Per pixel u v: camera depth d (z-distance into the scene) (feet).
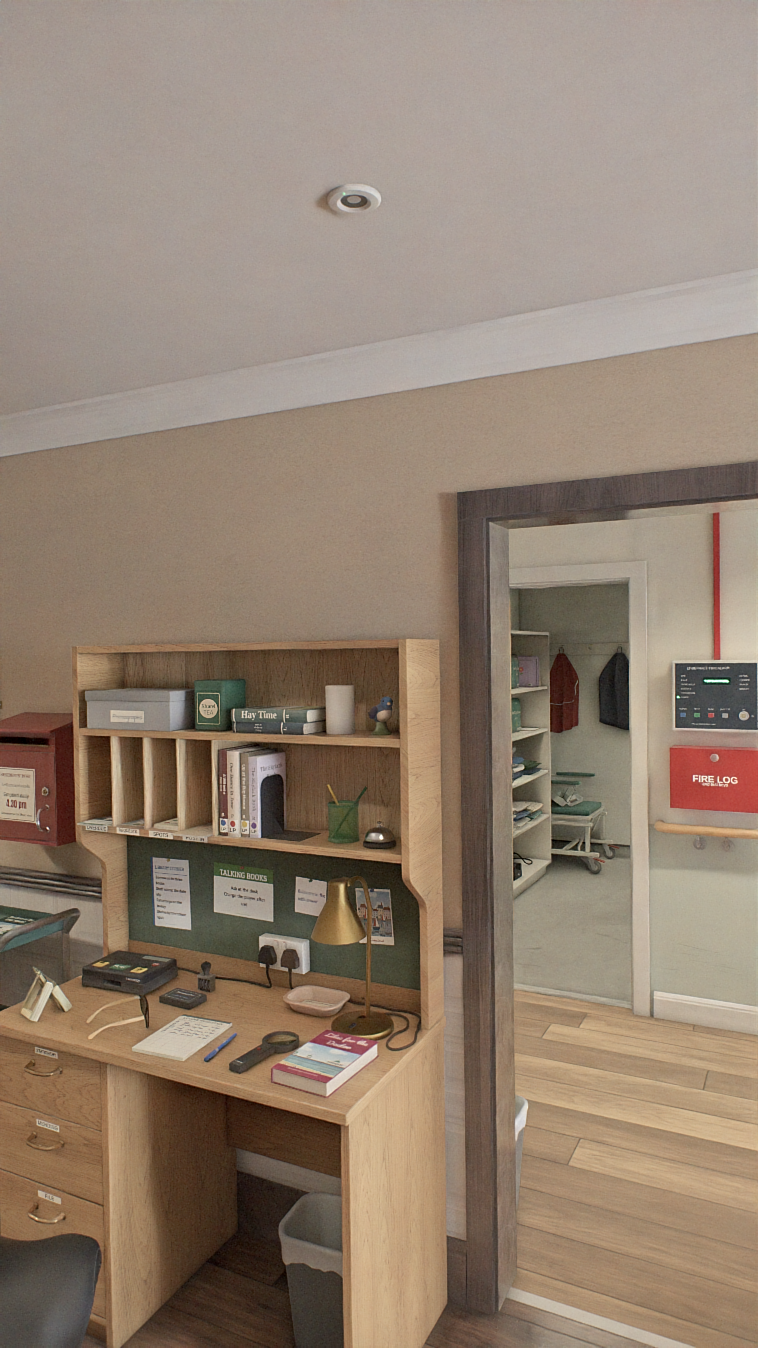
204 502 8.580
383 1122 6.432
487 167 4.699
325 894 7.925
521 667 21.208
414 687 6.945
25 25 3.596
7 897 9.983
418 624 7.577
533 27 3.650
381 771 7.652
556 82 4.005
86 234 5.377
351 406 7.817
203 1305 7.529
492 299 6.458
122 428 8.981
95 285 6.115
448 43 3.738
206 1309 7.483
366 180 4.810
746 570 12.589
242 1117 8.259
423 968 7.186
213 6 3.506
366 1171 6.191
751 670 12.305
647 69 3.924
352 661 7.754
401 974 7.601
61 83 3.962
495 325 6.873
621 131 4.390
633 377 6.709
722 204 5.126
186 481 8.673
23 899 9.867
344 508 7.876
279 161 4.613
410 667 6.879
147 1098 7.378
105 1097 6.979
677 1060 11.893
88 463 9.252
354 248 5.614
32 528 9.650
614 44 3.759
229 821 7.707
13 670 9.843
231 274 5.970
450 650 7.449
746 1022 12.702
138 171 4.688
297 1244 6.851
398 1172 6.657
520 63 3.872
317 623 8.035
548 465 7.025
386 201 5.037
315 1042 6.727
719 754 12.427
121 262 5.765
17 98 4.063
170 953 8.745
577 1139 10.005
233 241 5.496
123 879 8.941
